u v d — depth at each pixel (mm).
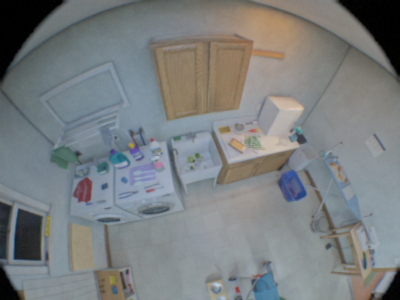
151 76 1067
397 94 515
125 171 1499
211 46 719
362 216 1325
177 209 2101
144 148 1650
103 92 1021
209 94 1087
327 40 832
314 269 1678
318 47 938
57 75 666
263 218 2181
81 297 920
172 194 1459
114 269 1532
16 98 546
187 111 1198
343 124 1473
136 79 1043
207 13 671
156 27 697
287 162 2420
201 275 1780
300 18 670
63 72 678
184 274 1785
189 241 2029
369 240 1146
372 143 1063
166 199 1564
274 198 2343
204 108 1238
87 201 1298
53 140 1170
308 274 1653
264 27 799
